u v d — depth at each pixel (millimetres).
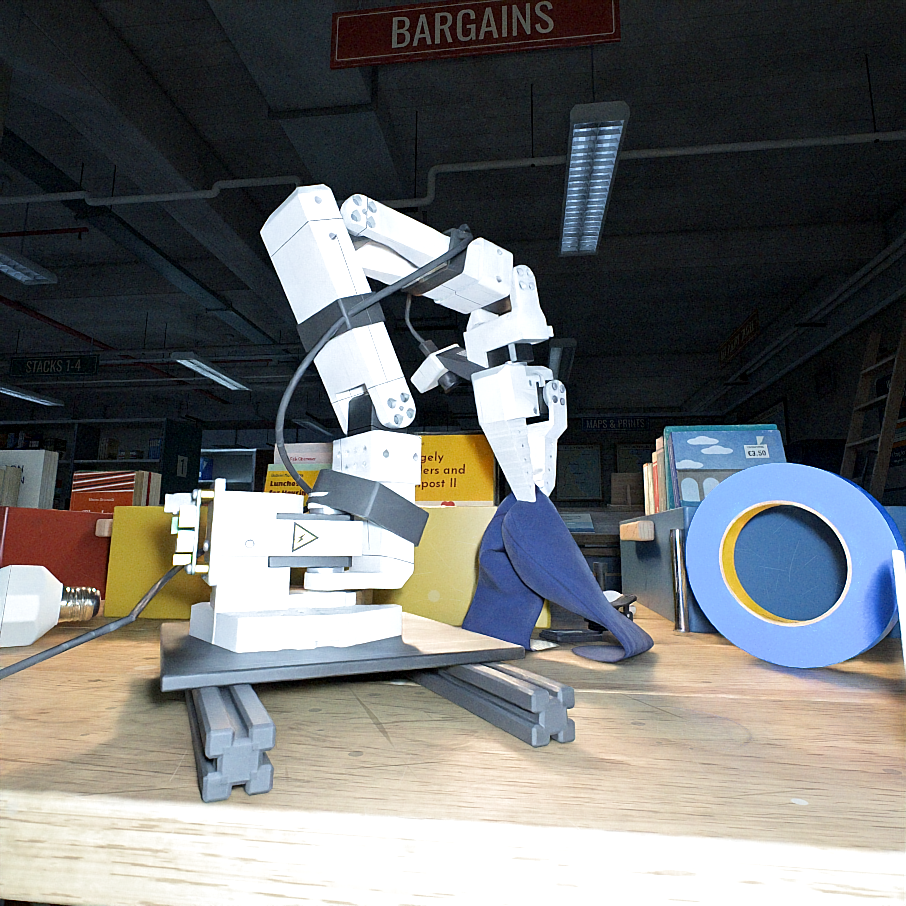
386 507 328
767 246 4678
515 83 3260
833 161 3900
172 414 9128
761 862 152
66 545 702
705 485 686
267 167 4010
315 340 355
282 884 166
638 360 7876
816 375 5694
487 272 403
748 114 3481
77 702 281
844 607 358
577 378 7944
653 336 7210
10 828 178
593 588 395
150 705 277
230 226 4058
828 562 514
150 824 173
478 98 3373
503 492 869
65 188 3607
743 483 411
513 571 431
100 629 277
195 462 6039
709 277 4885
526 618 423
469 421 9361
